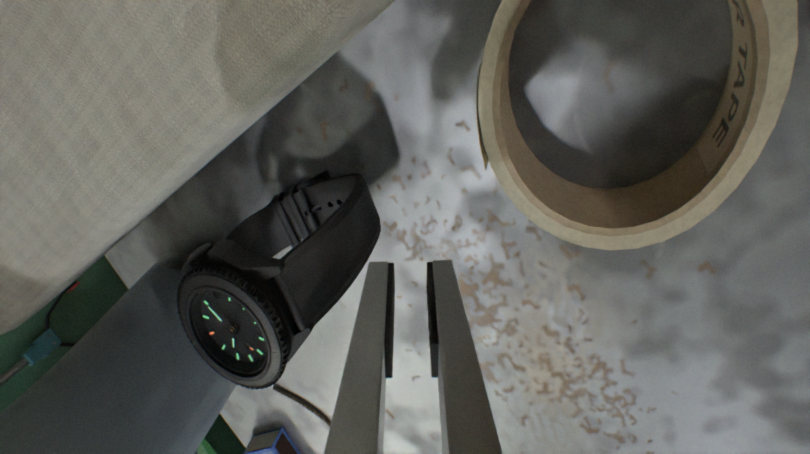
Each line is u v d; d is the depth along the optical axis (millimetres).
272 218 227
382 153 205
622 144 169
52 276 159
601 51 158
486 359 239
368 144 205
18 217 144
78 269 161
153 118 105
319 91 202
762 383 192
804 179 154
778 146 152
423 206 210
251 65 92
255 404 334
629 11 149
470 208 202
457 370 107
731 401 201
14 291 169
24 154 127
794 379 187
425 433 283
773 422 199
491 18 165
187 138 107
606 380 218
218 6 87
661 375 207
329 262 165
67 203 132
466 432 94
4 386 1228
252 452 336
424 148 196
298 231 230
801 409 192
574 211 167
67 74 107
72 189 128
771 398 194
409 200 211
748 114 130
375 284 136
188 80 97
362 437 93
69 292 1366
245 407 341
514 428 255
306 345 285
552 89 169
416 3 171
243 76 94
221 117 102
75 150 120
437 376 123
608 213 166
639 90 159
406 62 182
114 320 231
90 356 214
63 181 128
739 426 205
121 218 133
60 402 196
